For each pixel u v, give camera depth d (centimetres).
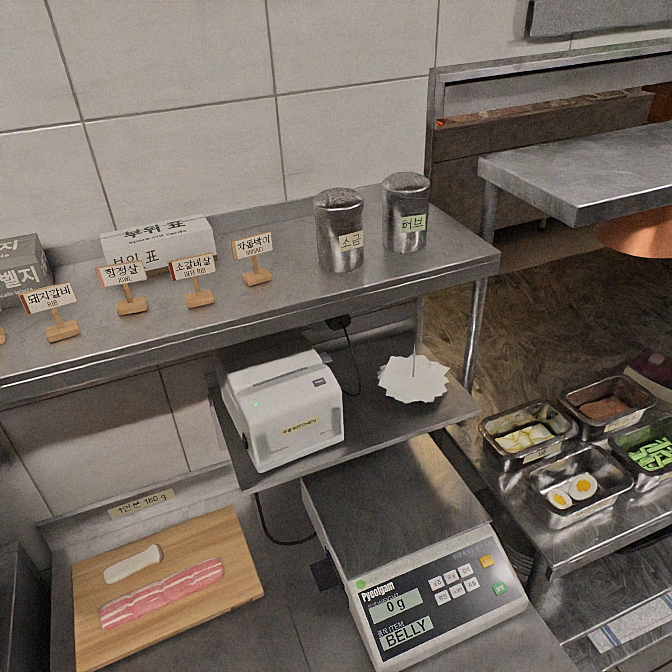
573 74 99.2
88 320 64.3
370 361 101.5
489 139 326.9
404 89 81.6
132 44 65.4
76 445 93.5
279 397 77.1
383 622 83.6
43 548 103.2
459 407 90.9
